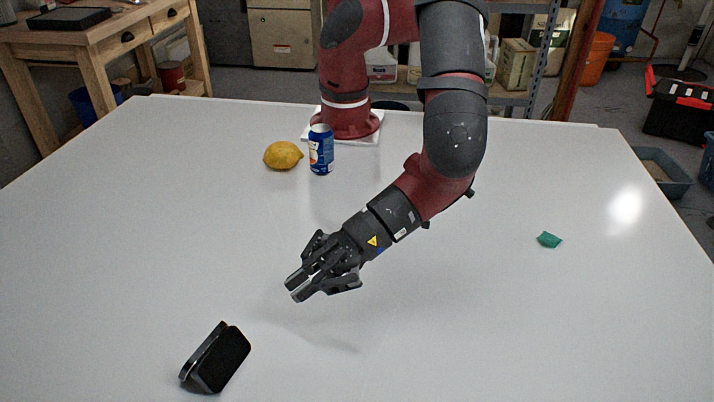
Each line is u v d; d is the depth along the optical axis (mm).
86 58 1931
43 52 1967
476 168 598
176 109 1452
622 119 3120
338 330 741
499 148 1241
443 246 910
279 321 756
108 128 1342
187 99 1518
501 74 2249
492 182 1102
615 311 774
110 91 2074
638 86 3615
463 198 1047
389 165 1168
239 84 3654
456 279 836
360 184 1095
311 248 718
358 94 1220
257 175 1129
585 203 1031
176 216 992
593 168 1155
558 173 1136
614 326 748
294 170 1148
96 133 1315
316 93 3500
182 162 1181
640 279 835
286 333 736
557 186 1088
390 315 767
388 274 846
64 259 880
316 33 3858
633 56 4223
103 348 713
